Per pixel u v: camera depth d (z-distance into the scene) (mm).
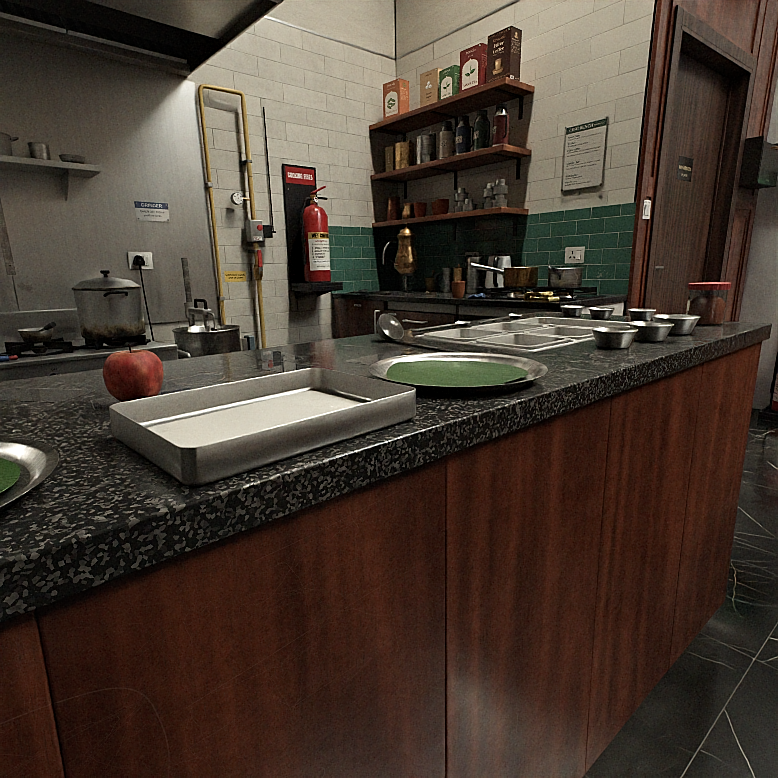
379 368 814
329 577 505
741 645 1471
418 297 2791
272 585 462
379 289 3669
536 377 702
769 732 1210
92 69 2376
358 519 518
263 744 485
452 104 2900
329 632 517
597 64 2486
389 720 601
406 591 584
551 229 2790
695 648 1460
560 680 884
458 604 655
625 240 2507
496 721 763
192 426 555
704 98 2916
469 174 3152
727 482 1346
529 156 2829
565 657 883
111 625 376
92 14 2356
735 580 1760
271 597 463
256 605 454
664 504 1077
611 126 2481
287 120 3027
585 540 864
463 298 2603
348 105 3276
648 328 1067
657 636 1178
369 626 553
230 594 435
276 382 674
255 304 3078
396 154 3311
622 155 2464
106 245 2517
